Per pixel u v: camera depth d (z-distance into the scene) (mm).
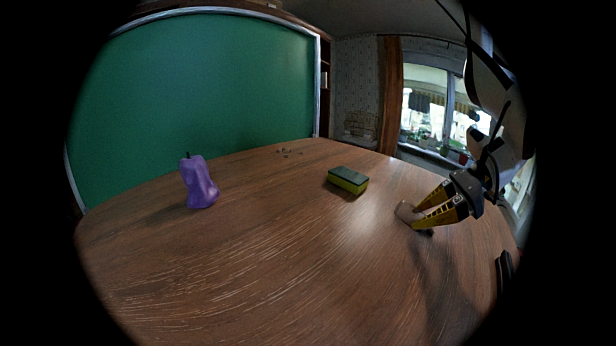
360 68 1489
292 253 180
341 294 119
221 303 96
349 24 985
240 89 524
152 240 141
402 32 738
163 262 115
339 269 153
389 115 1320
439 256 123
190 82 356
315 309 104
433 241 156
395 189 333
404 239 180
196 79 368
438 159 1139
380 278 129
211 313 79
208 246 172
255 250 181
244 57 455
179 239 168
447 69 579
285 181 377
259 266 157
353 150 677
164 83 273
